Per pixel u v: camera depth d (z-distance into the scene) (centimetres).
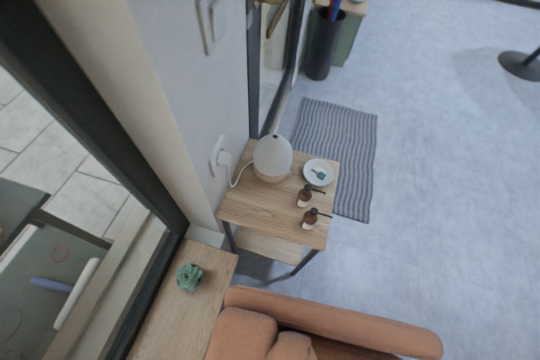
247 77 70.8
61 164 150.1
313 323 62.7
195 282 73.4
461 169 163.3
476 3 286.1
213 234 90.8
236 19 51.6
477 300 122.7
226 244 109.2
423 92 201.1
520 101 201.4
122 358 68.8
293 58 162.5
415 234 138.6
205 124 50.6
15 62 26.9
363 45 231.0
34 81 29.0
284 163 71.6
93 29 27.9
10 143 156.0
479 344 113.1
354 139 171.0
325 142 168.4
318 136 170.8
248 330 52.7
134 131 45.3
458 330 115.6
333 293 121.0
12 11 25.2
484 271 130.1
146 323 73.9
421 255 132.7
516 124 187.6
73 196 139.8
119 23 26.2
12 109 170.1
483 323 117.6
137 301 74.3
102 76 34.6
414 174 159.4
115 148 44.5
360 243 134.4
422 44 236.8
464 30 254.0
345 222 140.2
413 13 266.7
